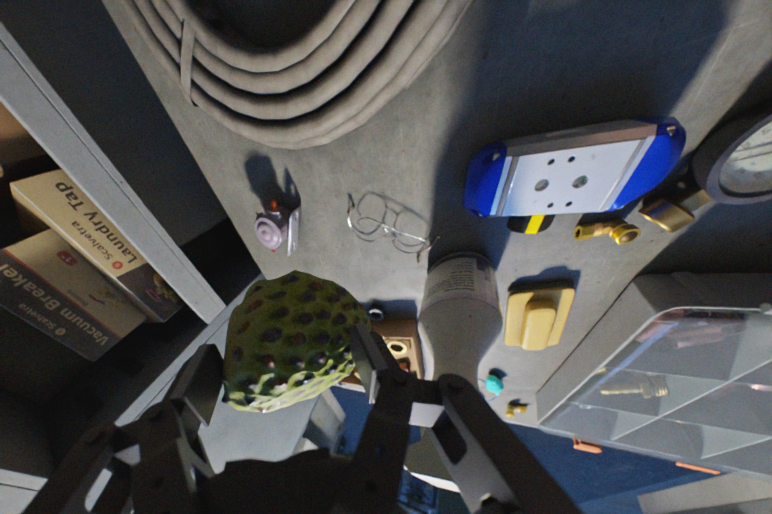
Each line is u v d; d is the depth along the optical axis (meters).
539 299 0.256
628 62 0.129
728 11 0.102
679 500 0.781
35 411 0.375
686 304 0.164
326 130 0.197
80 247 0.266
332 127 0.195
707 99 0.124
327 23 0.144
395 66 0.148
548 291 0.245
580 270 0.228
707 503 0.689
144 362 0.380
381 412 0.064
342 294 0.127
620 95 0.139
